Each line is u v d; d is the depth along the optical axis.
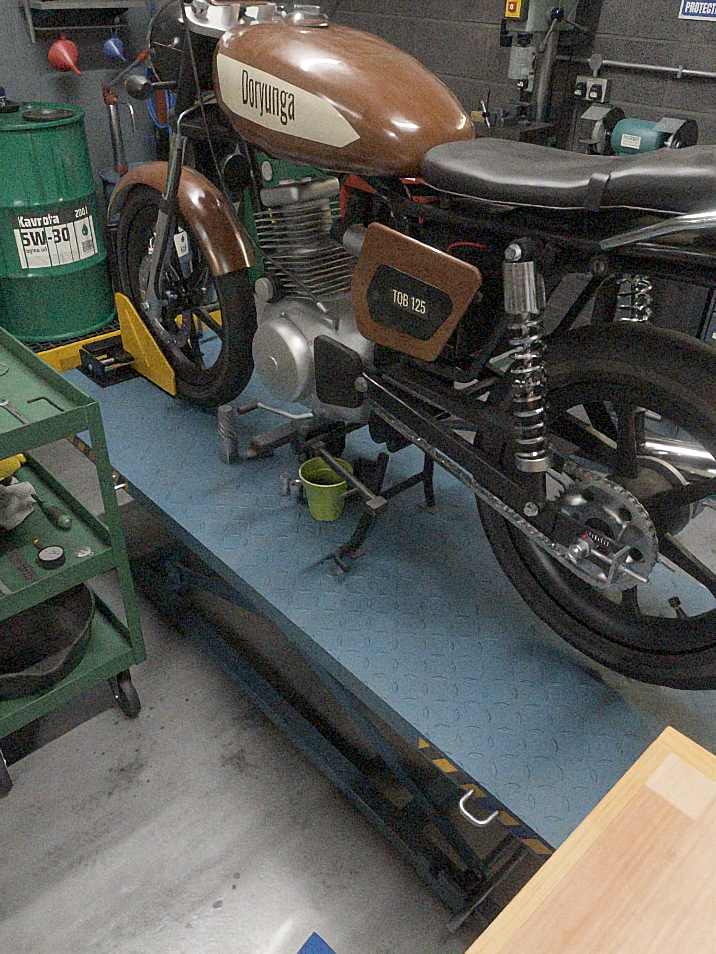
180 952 1.486
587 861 0.720
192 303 1.869
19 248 3.187
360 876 1.616
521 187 0.988
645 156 0.962
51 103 3.381
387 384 1.356
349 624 1.442
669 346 1.019
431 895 1.586
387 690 1.315
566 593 1.329
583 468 1.140
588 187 0.929
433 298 1.155
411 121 1.158
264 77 1.234
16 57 3.424
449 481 1.842
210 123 1.560
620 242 0.916
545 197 0.967
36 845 1.657
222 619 2.229
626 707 1.295
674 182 0.861
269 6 1.425
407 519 1.714
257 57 1.243
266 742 1.885
